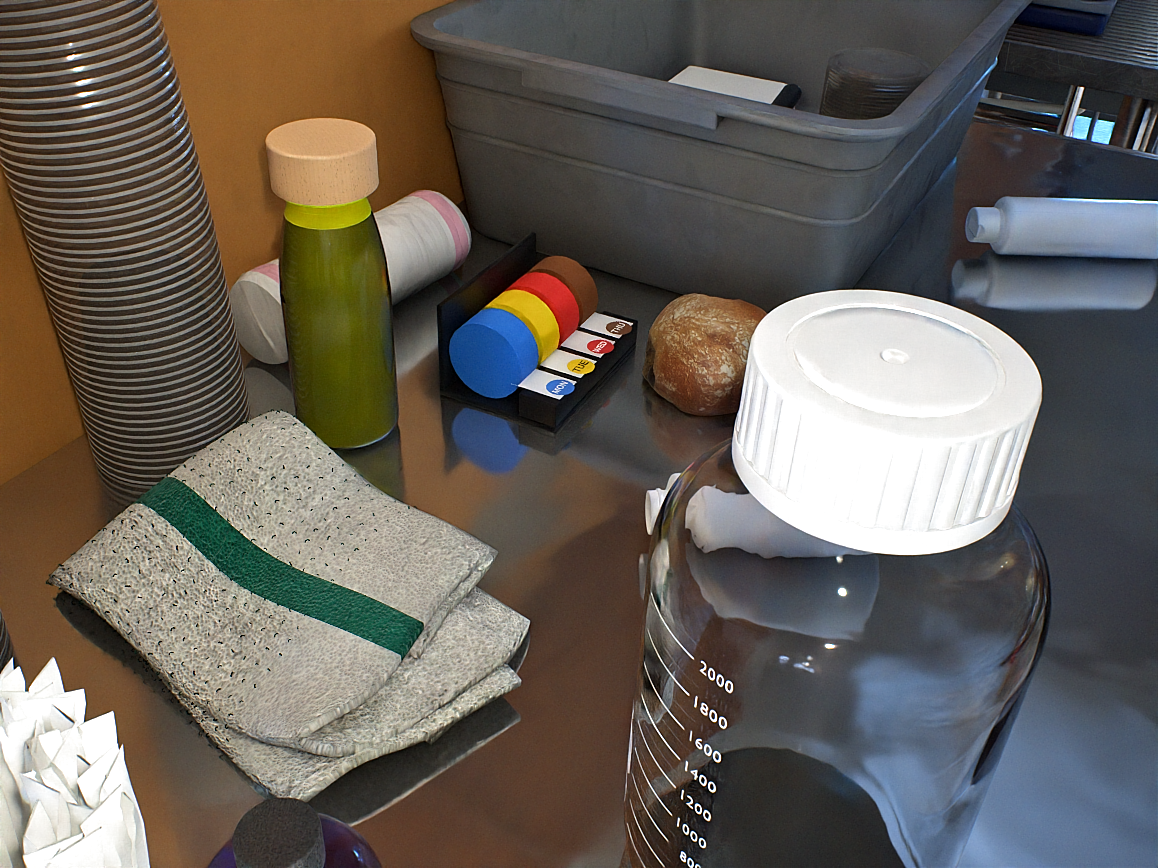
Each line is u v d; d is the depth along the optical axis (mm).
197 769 519
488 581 628
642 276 911
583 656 586
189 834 492
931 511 321
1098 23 1878
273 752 517
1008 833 509
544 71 819
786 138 772
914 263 969
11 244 644
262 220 821
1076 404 799
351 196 624
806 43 1231
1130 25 1967
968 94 1034
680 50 1284
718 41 1276
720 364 747
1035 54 1825
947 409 320
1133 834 511
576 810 510
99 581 584
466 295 762
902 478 314
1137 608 632
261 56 769
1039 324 891
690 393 753
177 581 585
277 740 496
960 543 332
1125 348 866
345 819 501
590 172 873
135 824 240
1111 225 957
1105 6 1858
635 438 744
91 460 702
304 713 501
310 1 794
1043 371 834
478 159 922
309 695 515
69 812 235
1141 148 2307
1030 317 900
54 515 659
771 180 798
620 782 523
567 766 529
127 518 609
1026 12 1919
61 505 666
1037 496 711
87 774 235
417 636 549
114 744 241
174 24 696
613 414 766
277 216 834
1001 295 928
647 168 844
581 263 936
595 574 637
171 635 564
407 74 918
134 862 247
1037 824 514
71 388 715
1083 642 609
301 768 505
